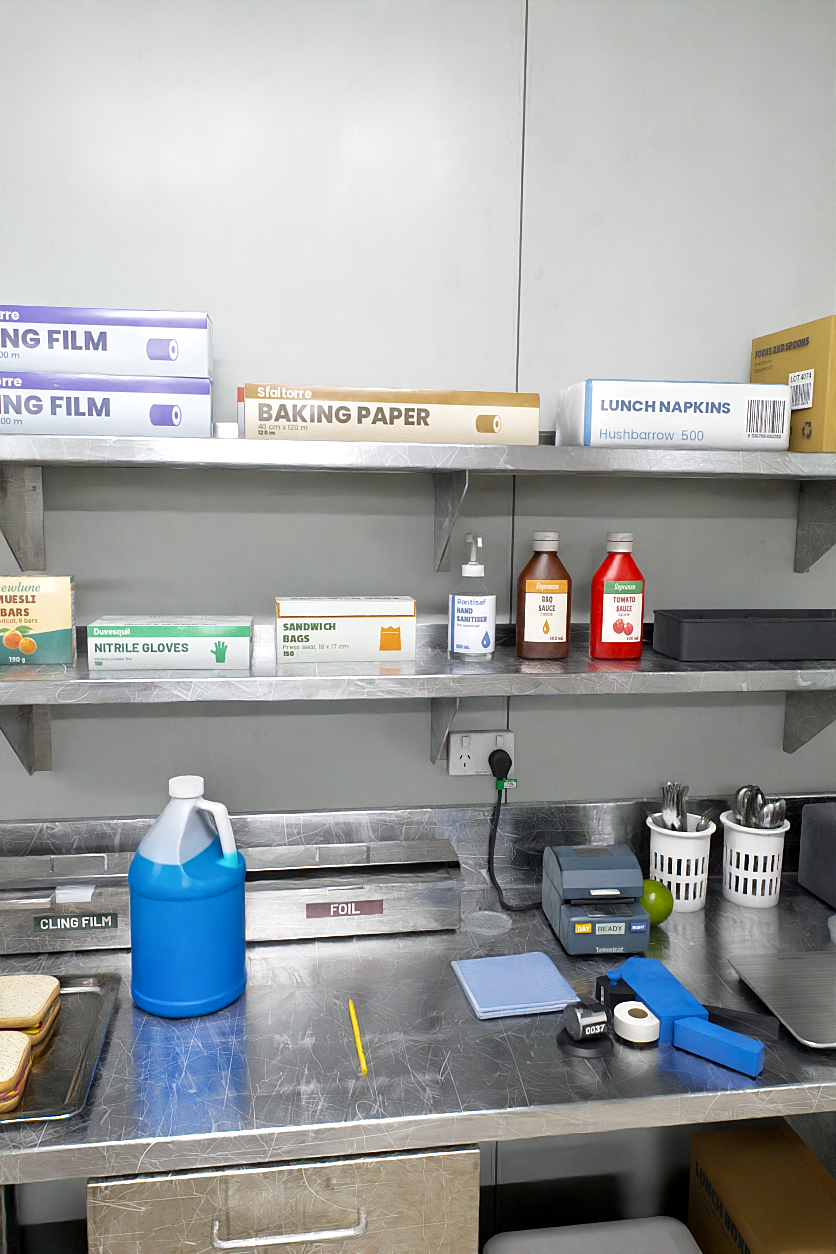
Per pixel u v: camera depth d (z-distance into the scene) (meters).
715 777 1.796
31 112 1.480
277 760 1.667
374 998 1.347
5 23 1.459
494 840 1.704
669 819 1.679
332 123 1.548
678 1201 1.901
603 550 1.707
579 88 1.599
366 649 1.522
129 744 1.625
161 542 1.591
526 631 1.559
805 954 1.453
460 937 1.536
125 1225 1.051
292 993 1.357
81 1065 1.168
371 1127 1.084
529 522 1.681
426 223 1.590
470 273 1.611
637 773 1.772
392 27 1.543
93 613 1.589
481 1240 1.846
